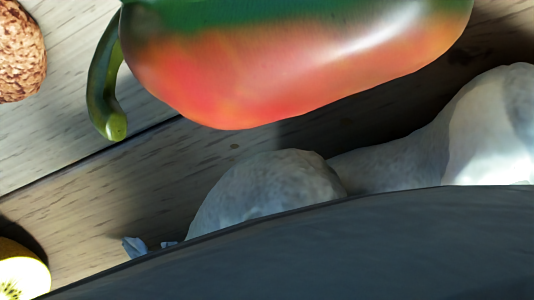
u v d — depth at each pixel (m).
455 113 0.304
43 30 0.399
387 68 0.247
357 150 0.364
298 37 0.240
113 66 0.284
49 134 0.454
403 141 0.345
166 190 0.453
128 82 0.403
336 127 0.378
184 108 0.264
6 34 0.388
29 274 0.534
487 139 0.291
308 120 0.381
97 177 0.466
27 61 0.397
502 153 0.288
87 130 0.440
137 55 0.259
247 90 0.252
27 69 0.402
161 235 0.484
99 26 0.384
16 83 0.409
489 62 0.326
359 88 0.255
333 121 0.376
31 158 0.475
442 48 0.246
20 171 0.488
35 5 0.389
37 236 0.532
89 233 0.509
